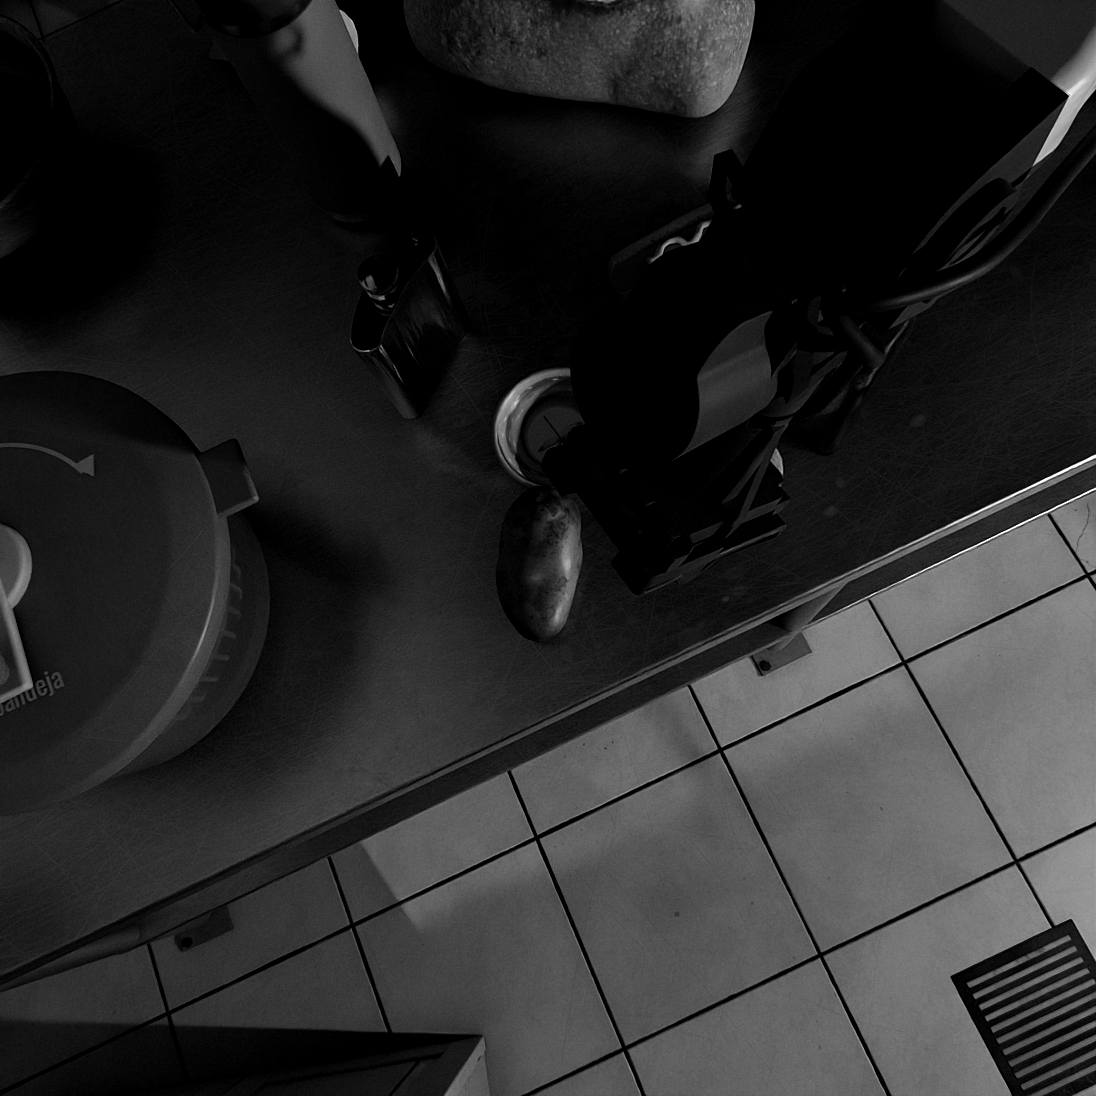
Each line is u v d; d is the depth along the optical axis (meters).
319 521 0.684
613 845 1.455
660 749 1.484
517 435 0.672
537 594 0.610
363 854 1.497
